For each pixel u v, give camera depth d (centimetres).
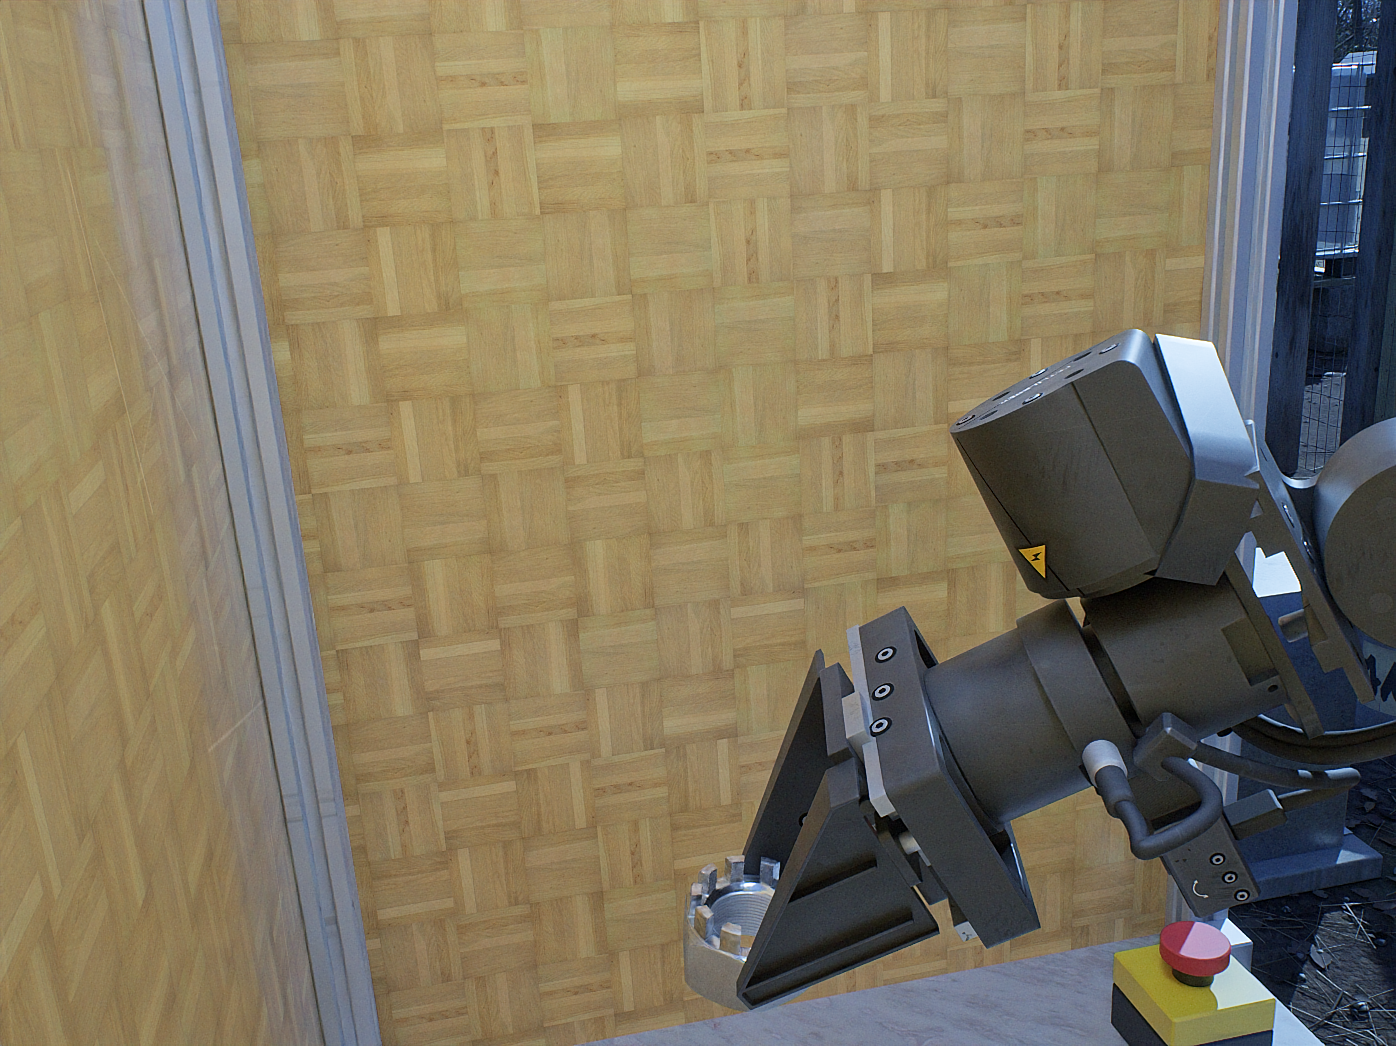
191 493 56.8
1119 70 72.6
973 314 74.9
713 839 81.4
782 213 70.9
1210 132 74.7
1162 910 90.5
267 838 65.5
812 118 69.8
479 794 77.2
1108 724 39.0
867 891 42.3
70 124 43.7
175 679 49.3
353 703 73.9
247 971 56.3
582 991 82.6
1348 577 36.6
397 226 67.0
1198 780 37.1
